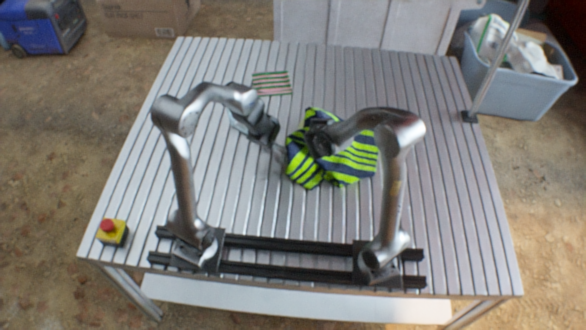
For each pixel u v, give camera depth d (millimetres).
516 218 1949
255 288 1488
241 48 1636
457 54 2828
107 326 1577
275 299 1459
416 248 1005
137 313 1625
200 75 1514
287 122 1355
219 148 1267
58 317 1585
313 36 2307
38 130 2356
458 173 1208
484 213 1115
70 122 2405
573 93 2679
